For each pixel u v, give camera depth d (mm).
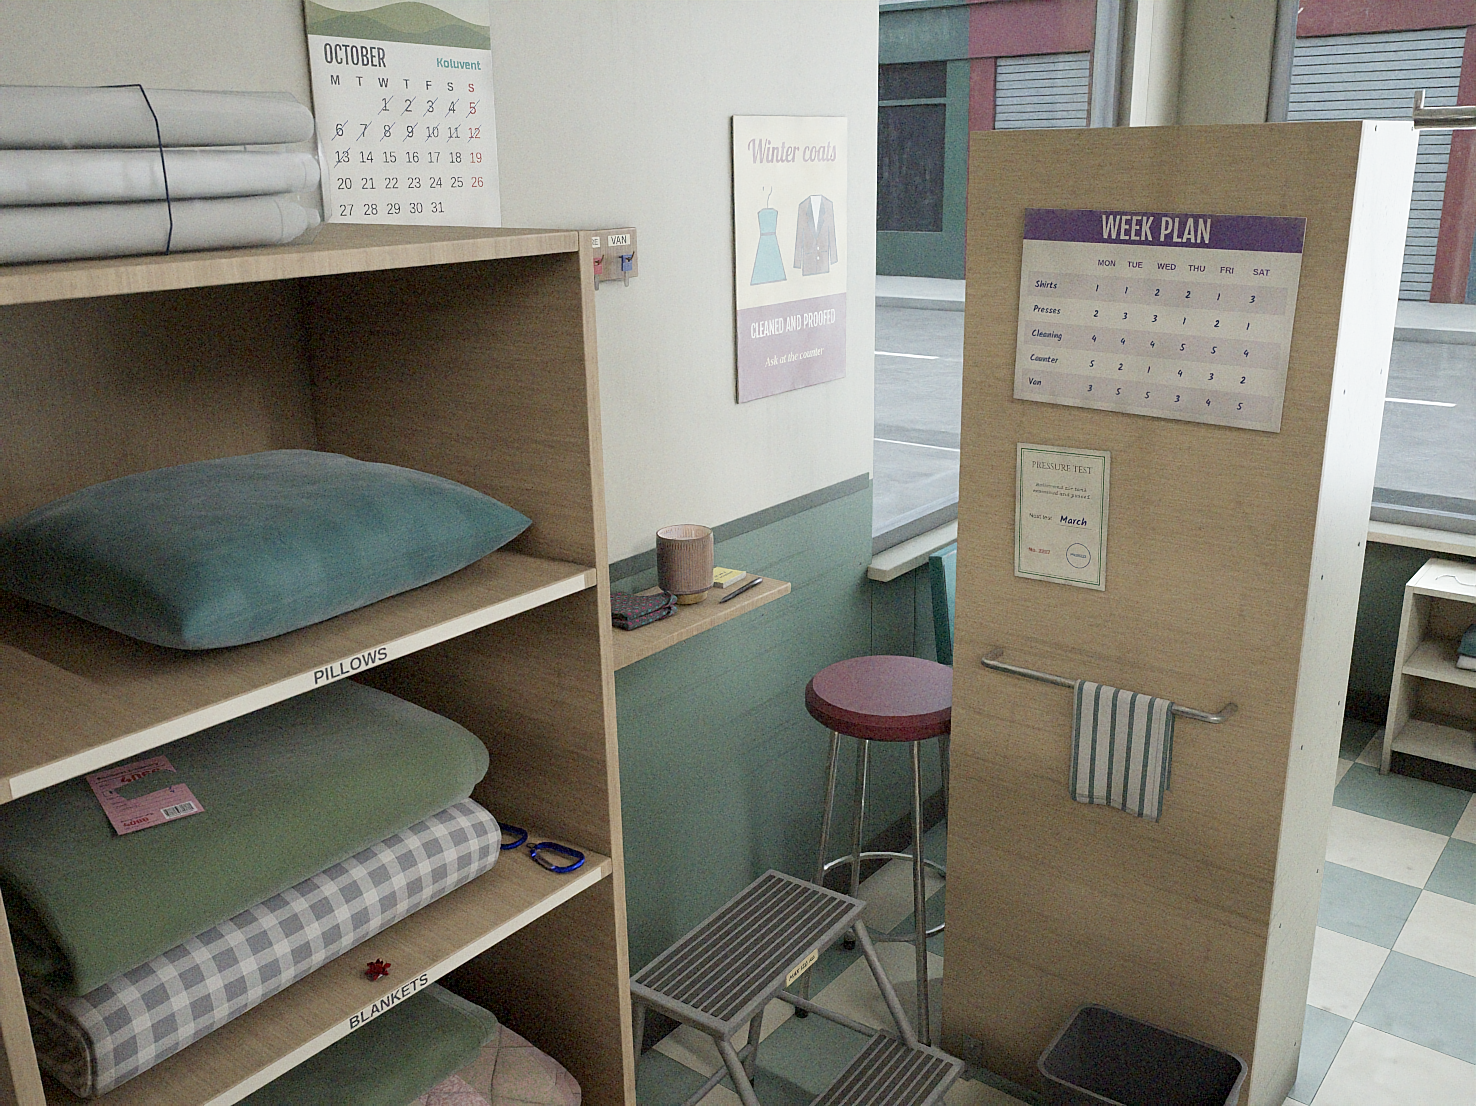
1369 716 3944
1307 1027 2594
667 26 2125
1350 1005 2658
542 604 1369
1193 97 3828
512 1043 1617
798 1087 2454
